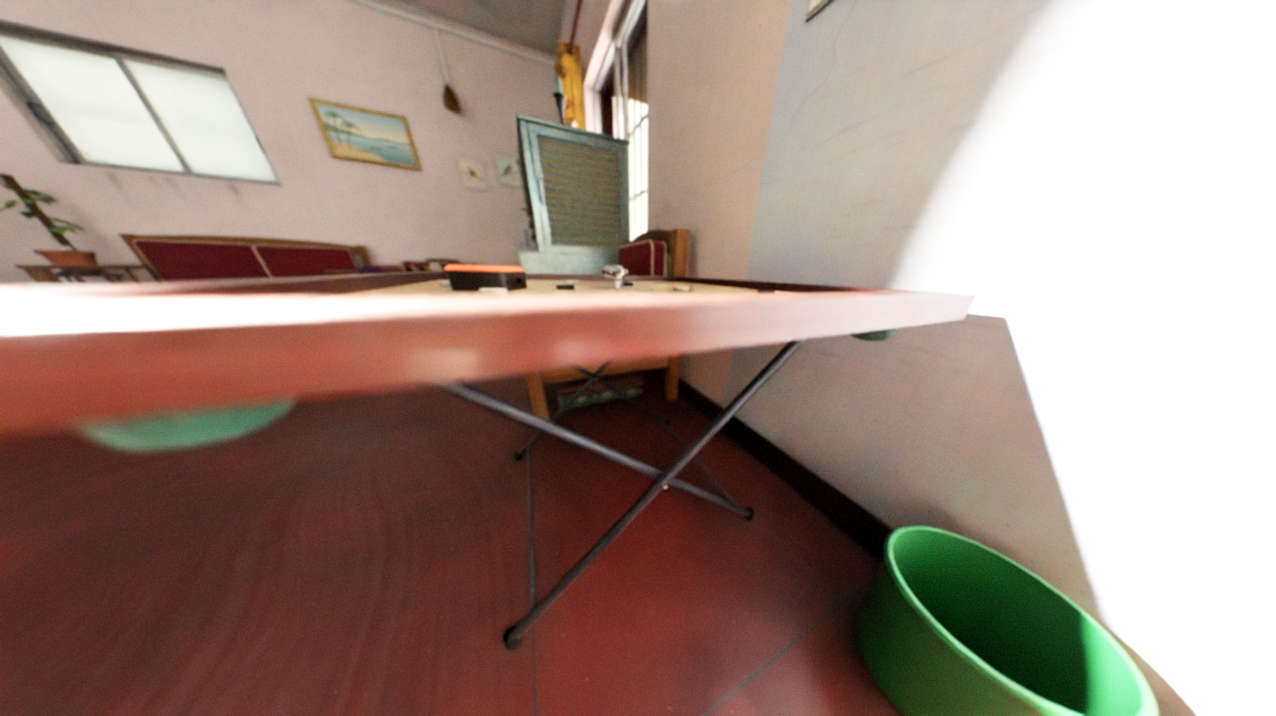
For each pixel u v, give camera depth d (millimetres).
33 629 434
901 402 501
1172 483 290
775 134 640
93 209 1827
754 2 632
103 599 475
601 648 431
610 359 153
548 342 134
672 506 695
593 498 713
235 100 1925
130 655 409
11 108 1592
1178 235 268
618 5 1311
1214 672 287
